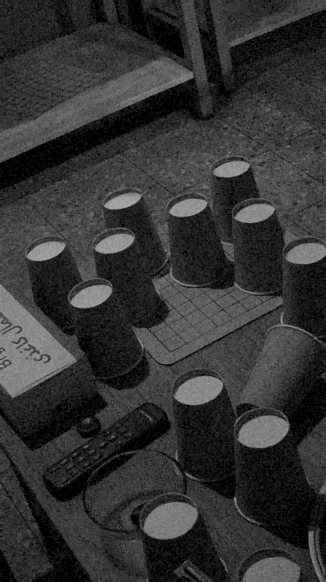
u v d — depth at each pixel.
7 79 2.913
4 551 1.749
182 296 1.439
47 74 2.886
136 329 1.401
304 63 3.000
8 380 1.260
